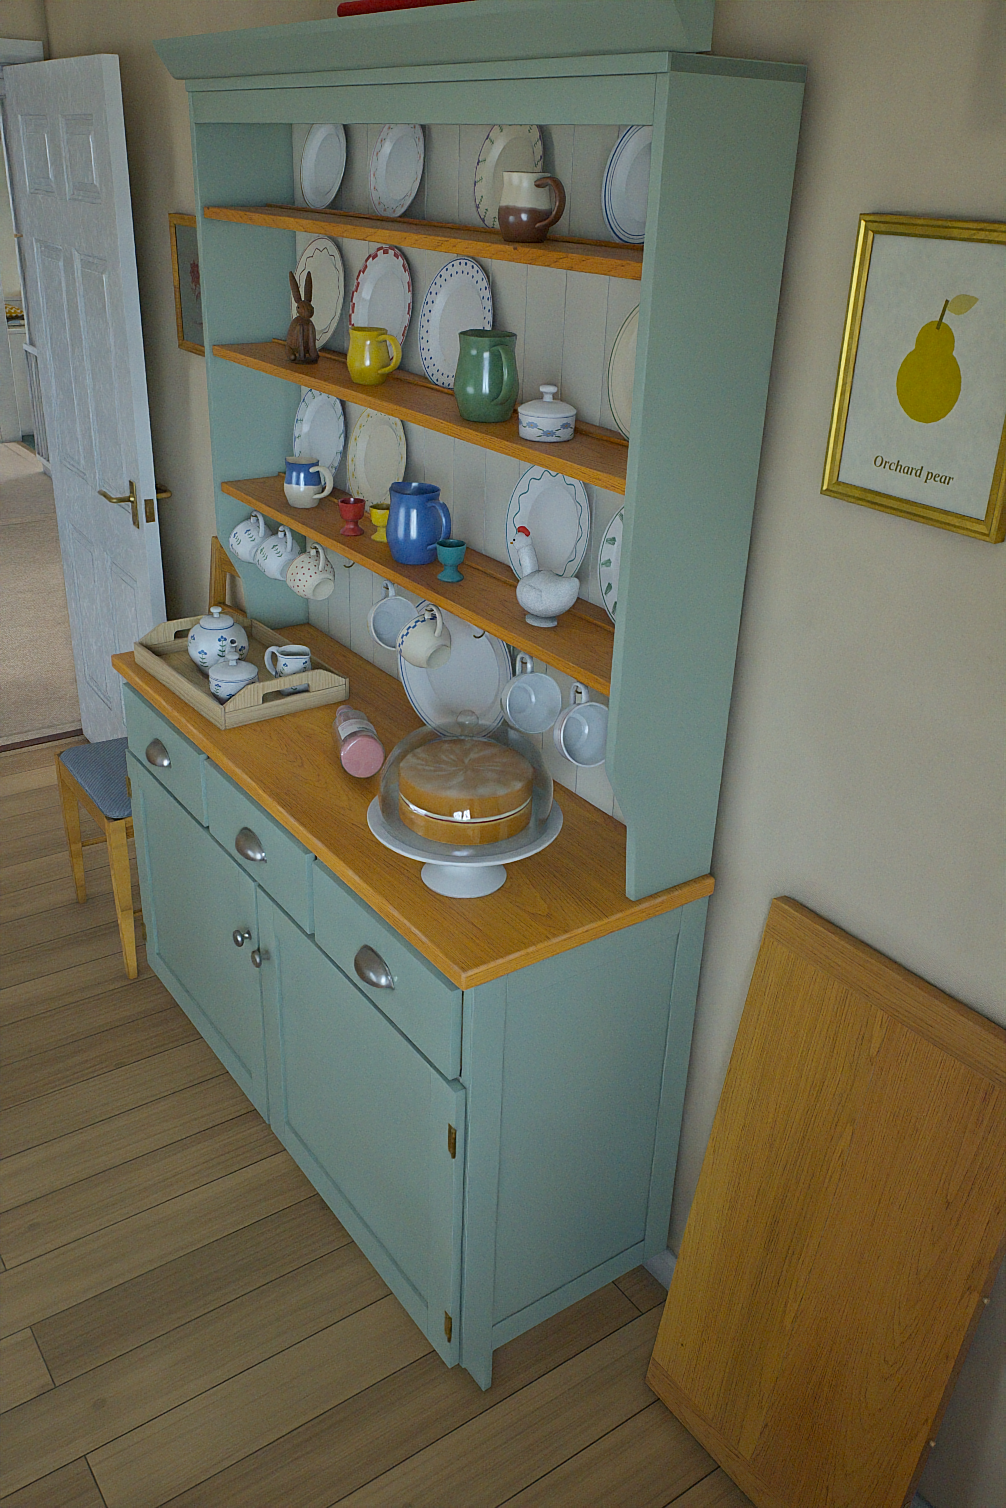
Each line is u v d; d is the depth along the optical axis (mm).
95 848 3557
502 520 2094
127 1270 2231
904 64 1343
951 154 1322
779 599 1663
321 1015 2100
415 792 1713
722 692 1739
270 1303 2178
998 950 1499
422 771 1750
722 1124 1870
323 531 2254
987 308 1314
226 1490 1872
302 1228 2332
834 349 1501
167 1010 2904
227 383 2492
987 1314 1641
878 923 1646
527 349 1936
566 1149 1923
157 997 2947
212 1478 1889
